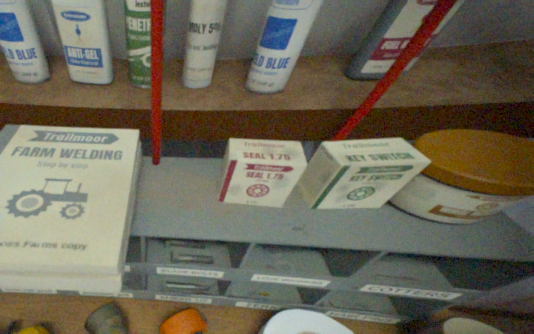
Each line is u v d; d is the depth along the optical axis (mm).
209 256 493
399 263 501
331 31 594
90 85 567
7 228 328
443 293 444
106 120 524
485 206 372
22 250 306
